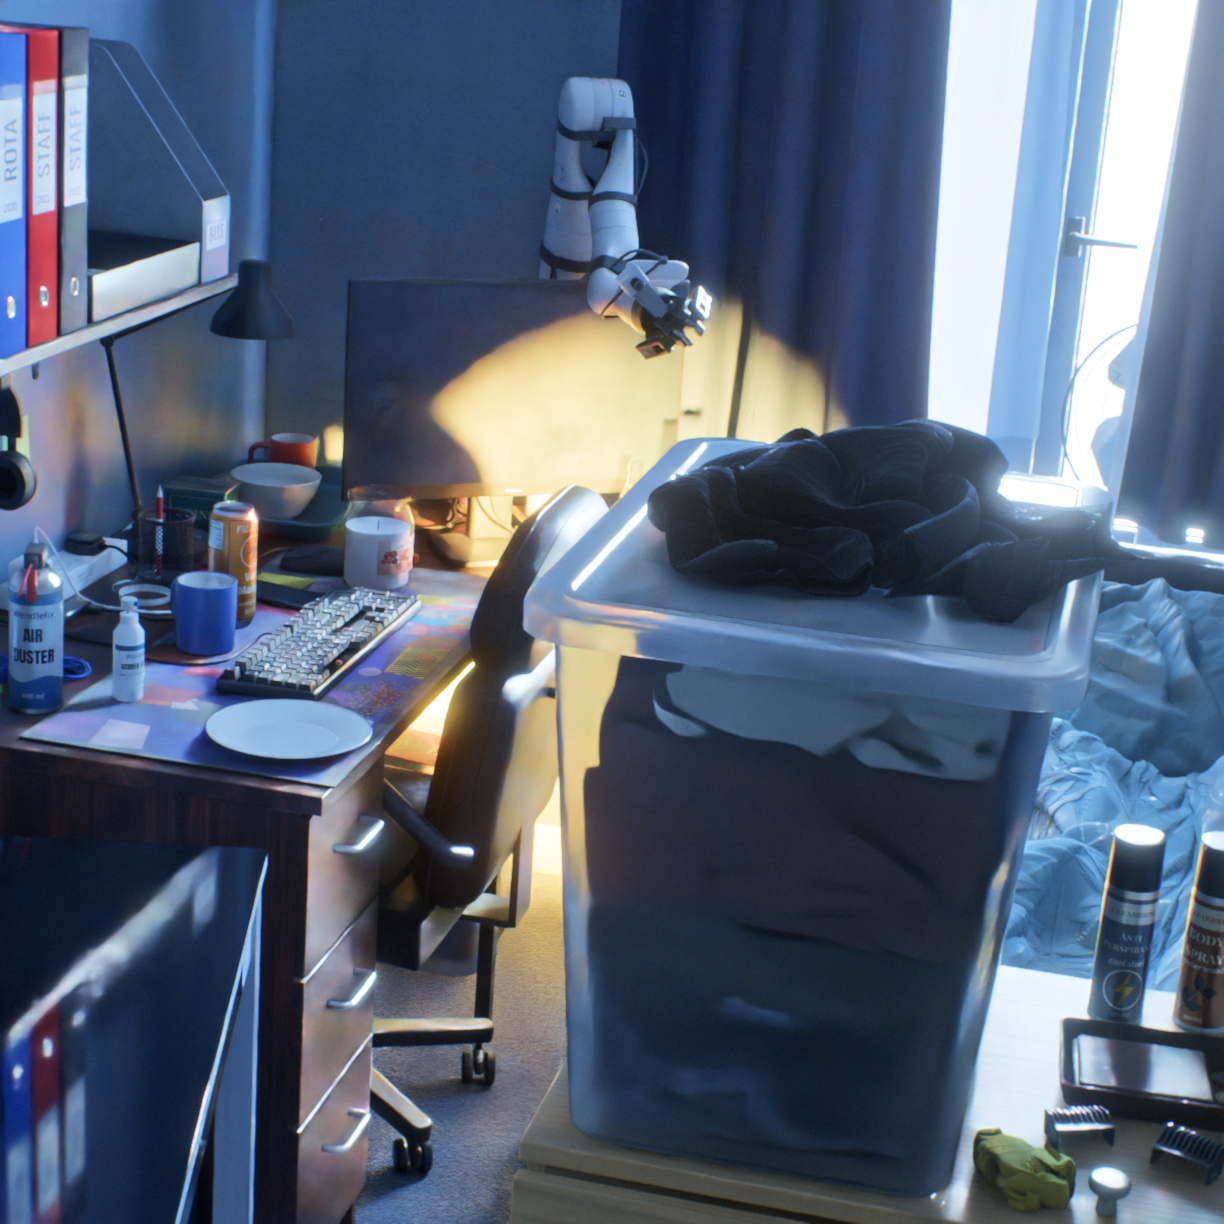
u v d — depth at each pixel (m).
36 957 2.207
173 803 2.764
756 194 3.930
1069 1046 2.014
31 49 2.660
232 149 3.960
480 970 3.750
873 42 3.708
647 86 3.886
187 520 3.429
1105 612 3.698
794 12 3.728
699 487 1.749
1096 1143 1.874
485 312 3.620
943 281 4.023
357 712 2.982
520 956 4.040
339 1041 2.963
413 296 3.568
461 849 3.055
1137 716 3.574
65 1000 2.130
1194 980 2.064
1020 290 4.047
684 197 3.869
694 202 3.847
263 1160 2.871
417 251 4.130
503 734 3.038
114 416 3.644
